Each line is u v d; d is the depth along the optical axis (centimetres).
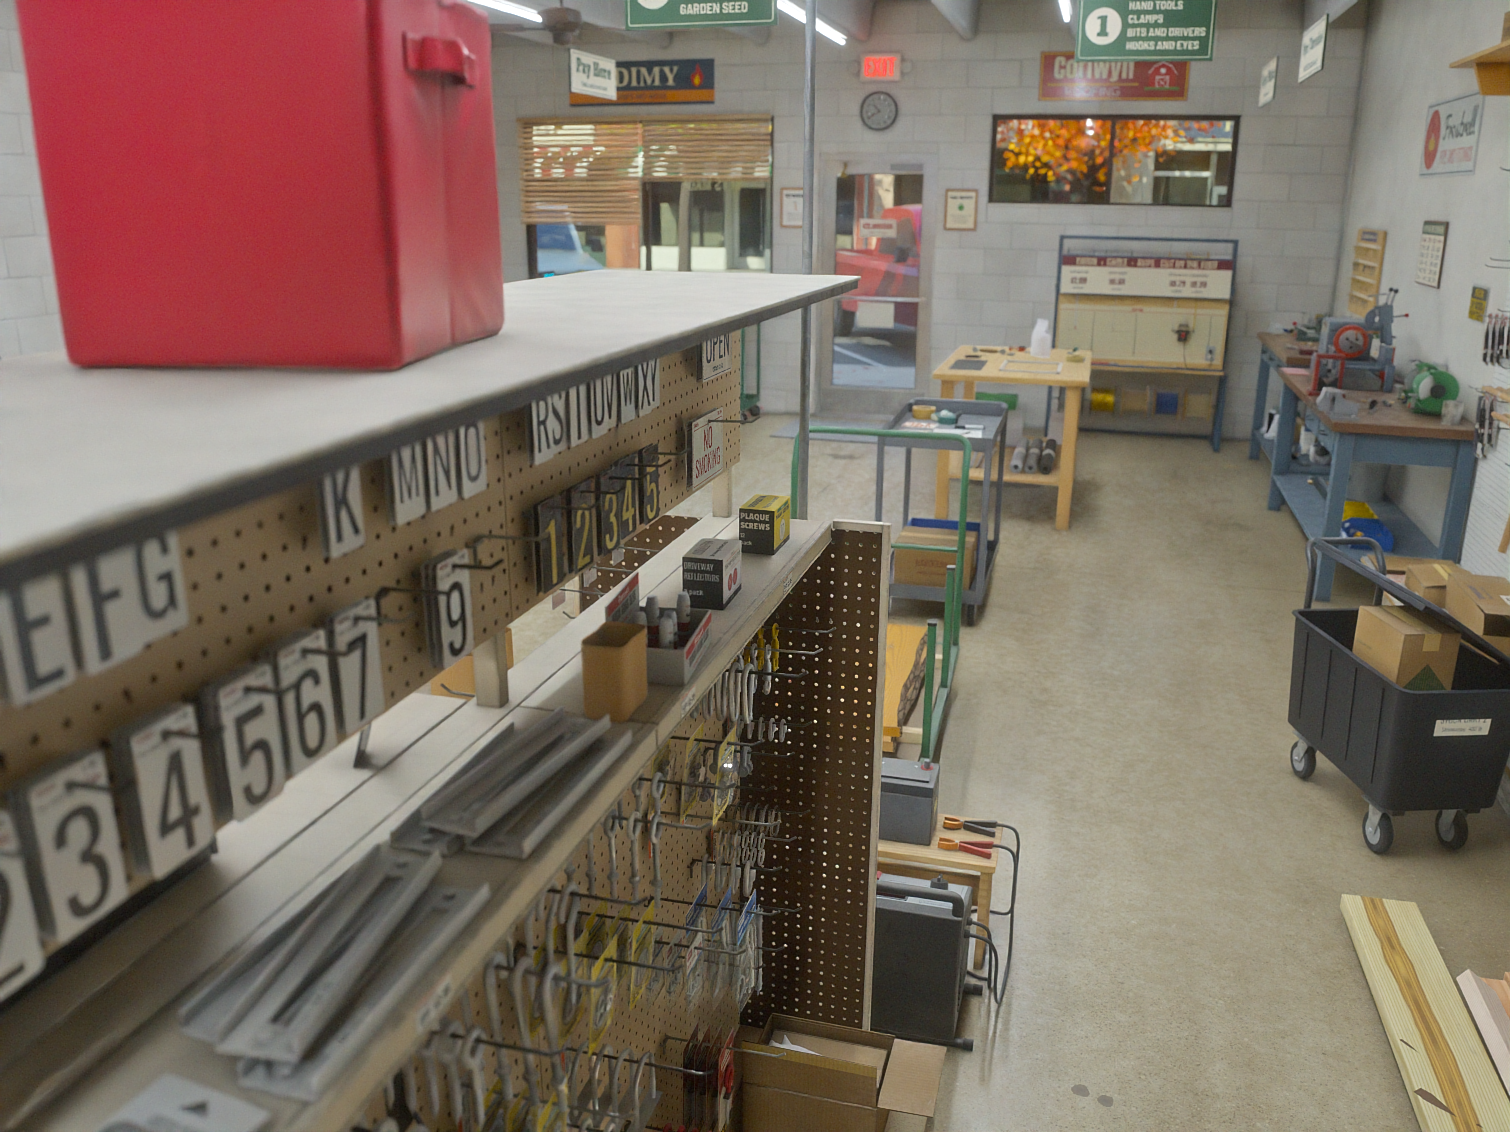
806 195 199.2
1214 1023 267.4
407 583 110.5
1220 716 429.4
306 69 81.4
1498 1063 238.9
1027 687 454.8
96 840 71.7
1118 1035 263.8
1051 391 928.5
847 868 231.7
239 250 85.5
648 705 135.1
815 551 201.4
